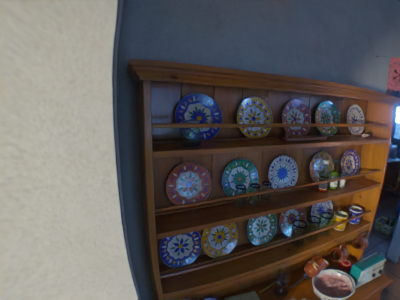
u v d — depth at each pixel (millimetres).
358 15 1209
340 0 1119
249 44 936
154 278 745
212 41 863
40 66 224
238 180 1020
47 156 264
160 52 787
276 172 1119
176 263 941
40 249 289
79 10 210
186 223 794
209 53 869
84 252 317
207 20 835
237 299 1139
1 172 252
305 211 1306
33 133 248
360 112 1326
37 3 203
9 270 284
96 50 240
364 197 1423
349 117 1277
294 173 1161
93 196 311
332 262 1458
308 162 1226
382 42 1373
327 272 1258
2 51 214
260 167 1082
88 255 321
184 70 614
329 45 1141
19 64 220
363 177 1407
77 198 300
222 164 982
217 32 863
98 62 250
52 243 293
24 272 290
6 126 238
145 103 613
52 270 302
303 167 1217
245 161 1022
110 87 275
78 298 328
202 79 655
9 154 248
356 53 1255
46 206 279
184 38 813
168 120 834
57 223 290
